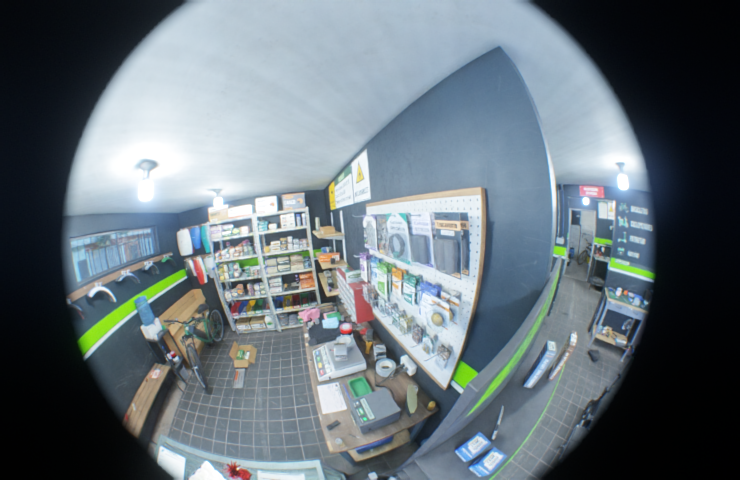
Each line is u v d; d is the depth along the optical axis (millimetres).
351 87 454
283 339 2370
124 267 605
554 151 557
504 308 343
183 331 1399
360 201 1318
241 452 419
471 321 450
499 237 359
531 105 157
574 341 180
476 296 431
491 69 194
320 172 1723
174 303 1549
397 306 914
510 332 312
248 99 388
